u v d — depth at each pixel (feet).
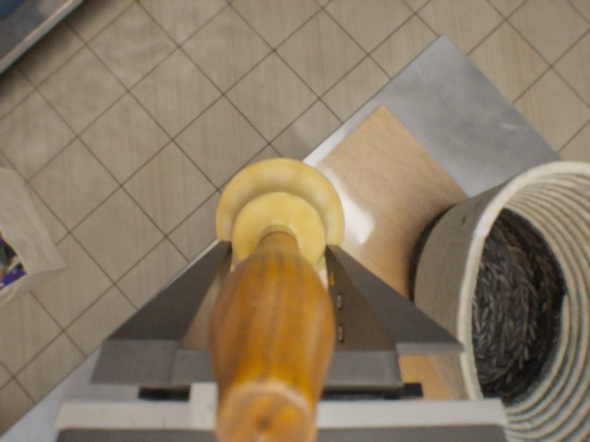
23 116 4.302
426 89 1.339
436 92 1.339
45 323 4.170
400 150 1.316
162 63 4.353
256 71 4.358
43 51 4.348
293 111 4.336
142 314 0.275
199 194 4.269
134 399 1.267
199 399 0.202
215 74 4.351
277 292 0.167
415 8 4.423
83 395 1.265
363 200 1.304
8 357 4.141
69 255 4.214
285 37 4.386
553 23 4.434
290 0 4.414
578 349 1.052
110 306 4.187
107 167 4.276
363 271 0.422
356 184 1.307
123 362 0.225
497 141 1.331
